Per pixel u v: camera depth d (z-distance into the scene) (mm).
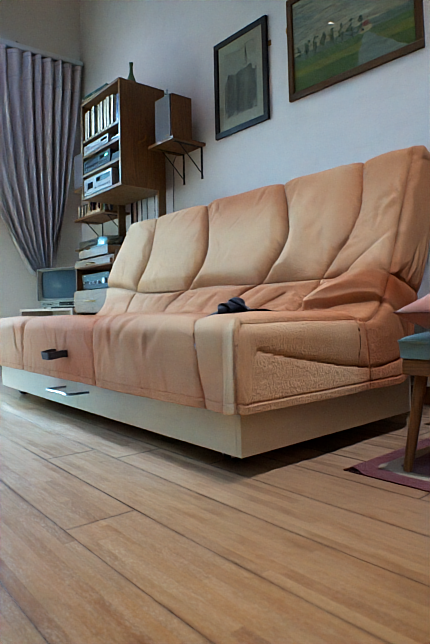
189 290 2388
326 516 971
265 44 2693
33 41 4192
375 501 1039
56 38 4322
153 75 3565
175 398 1326
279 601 684
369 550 824
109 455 1432
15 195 4047
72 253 4432
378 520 944
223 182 3019
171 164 3421
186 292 2390
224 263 2184
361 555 808
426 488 1092
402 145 2129
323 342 1342
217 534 904
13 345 2288
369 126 2249
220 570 774
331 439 1555
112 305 2892
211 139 3093
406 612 646
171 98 3030
